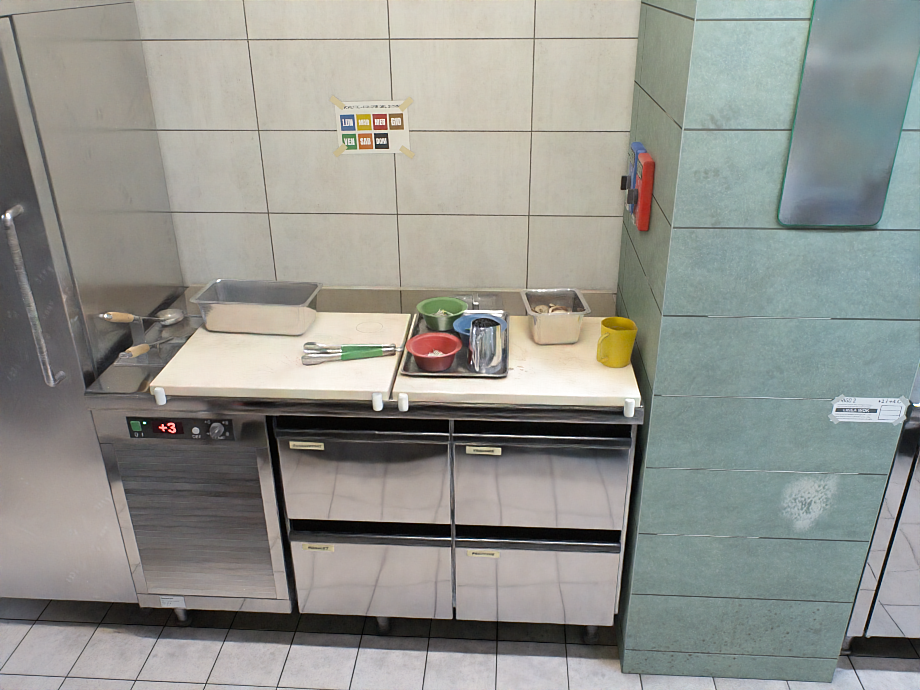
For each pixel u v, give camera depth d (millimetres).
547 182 2327
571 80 2198
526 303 2047
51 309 1871
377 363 1967
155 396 1874
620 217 2359
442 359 1896
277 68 2236
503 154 2300
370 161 2334
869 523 1926
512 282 2472
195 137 2337
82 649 2292
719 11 1454
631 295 2161
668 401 1815
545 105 2232
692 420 1833
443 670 2212
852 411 1794
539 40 2158
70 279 1886
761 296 1690
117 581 2238
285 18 2176
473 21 2148
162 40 2224
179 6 2180
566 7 2118
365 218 2412
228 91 2272
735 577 2025
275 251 2478
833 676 2181
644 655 2161
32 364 1941
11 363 1944
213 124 2317
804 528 1945
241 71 2246
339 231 2435
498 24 2148
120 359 2060
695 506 1937
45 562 2224
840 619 2063
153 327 2240
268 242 2466
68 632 2351
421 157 2319
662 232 1735
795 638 2102
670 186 1658
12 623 2385
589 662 2233
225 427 1941
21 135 1692
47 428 2023
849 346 1727
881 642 2288
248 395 1872
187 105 2297
